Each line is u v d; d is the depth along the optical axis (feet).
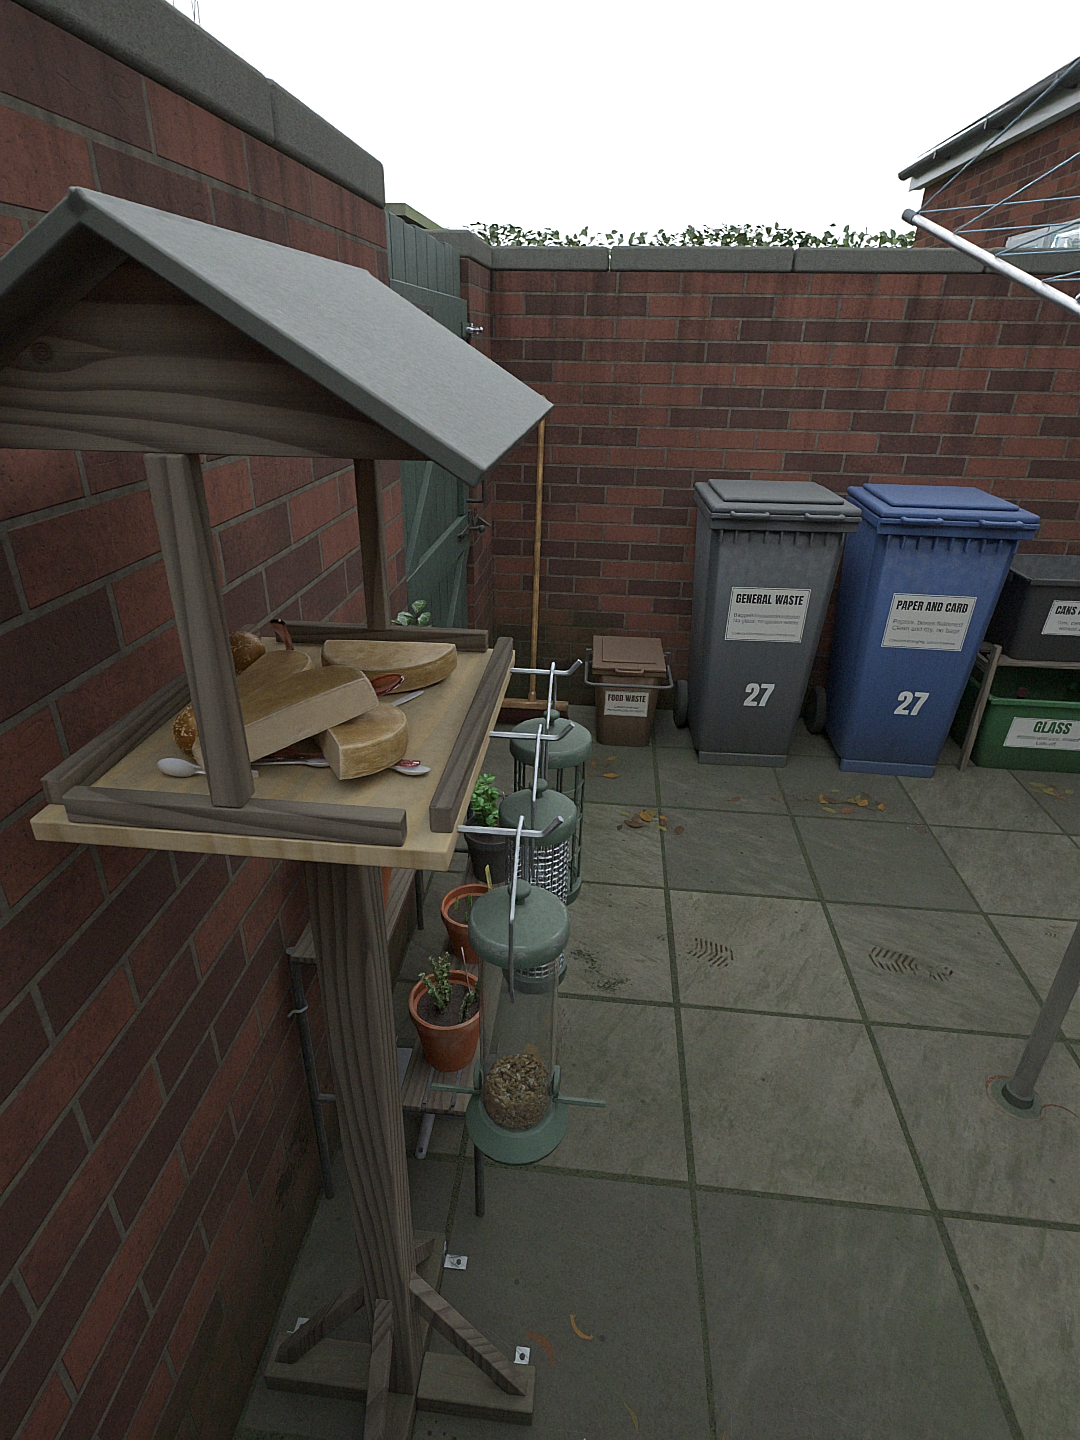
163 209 2.620
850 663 9.329
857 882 7.764
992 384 9.105
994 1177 5.018
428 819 1.799
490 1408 3.796
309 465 4.015
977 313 8.812
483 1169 4.571
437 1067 4.538
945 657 8.915
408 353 1.664
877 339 9.029
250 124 3.150
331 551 4.410
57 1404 2.433
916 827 8.670
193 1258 3.267
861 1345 4.165
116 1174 2.677
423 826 1.773
